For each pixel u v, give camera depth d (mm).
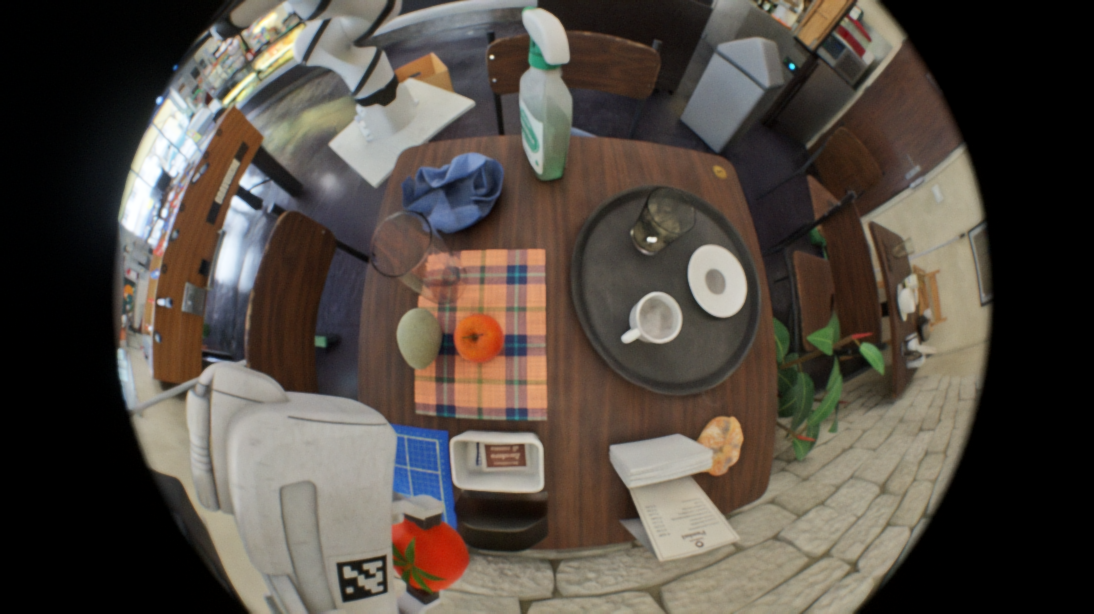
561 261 381
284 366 330
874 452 242
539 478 273
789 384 512
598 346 335
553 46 193
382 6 225
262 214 1199
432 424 320
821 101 1042
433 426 319
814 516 204
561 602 201
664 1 755
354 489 65
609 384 344
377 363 334
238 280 1070
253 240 1147
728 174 444
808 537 164
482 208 378
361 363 333
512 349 348
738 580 160
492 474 297
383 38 1654
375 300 356
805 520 211
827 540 127
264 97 1449
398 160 418
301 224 375
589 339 336
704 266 377
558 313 363
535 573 267
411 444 308
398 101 480
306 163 1305
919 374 384
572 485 308
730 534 175
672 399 341
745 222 417
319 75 1680
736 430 303
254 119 1585
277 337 325
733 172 447
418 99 575
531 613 177
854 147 581
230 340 962
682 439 302
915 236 574
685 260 386
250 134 614
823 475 313
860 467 238
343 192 1238
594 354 352
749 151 1455
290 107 1540
